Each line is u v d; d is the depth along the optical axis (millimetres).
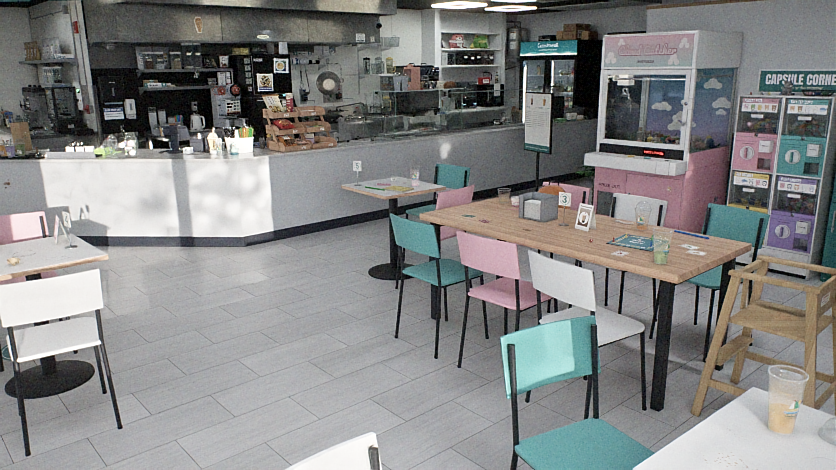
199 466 2851
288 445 2998
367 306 4709
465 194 4776
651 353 3887
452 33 11536
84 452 2966
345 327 4337
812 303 2770
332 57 10103
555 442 2187
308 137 6925
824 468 1564
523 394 3428
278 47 9325
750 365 3717
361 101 10615
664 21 6059
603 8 11241
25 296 2790
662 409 3261
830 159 4951
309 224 6767
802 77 5197
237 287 5154
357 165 5293
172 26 7351
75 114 8369
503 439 3021
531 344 2208
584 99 11240
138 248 6309
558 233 3744
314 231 6822
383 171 7290
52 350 2959
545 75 11441
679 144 5384
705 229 4099
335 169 6859
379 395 3439
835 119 4860
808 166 5056
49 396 3478
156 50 8262
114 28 7037
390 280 5269
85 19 7755
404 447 2969
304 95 9808
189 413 3287
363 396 3431
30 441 3059
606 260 3257
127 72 8182
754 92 5574
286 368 3761
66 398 3454
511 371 2136
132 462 2885
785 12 5286
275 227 6511
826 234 4999
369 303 4768
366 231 6830
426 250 3761
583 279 2861
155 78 8418
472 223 4007
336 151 6826
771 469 1563
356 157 7010
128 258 5982
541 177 9190
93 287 2950
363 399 3400
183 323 4444
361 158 7056
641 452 2124
